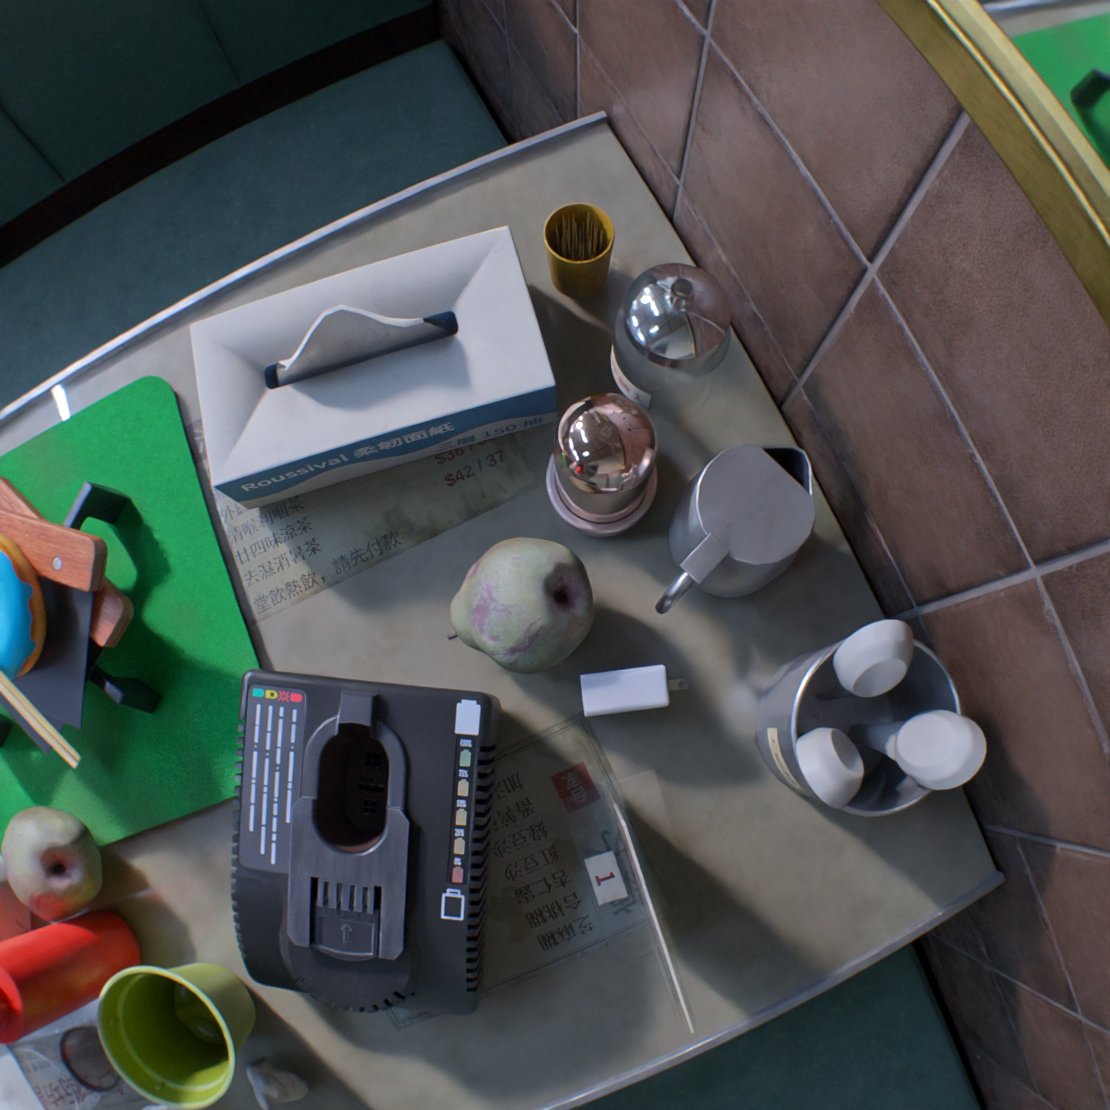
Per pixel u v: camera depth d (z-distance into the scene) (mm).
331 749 485
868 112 325
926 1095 762
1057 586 351
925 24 231
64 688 494
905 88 292
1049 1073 552
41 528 486
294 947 457
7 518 490
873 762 537
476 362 521
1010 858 510
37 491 575
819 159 383
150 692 539
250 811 467
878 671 432
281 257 607
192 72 857
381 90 974
